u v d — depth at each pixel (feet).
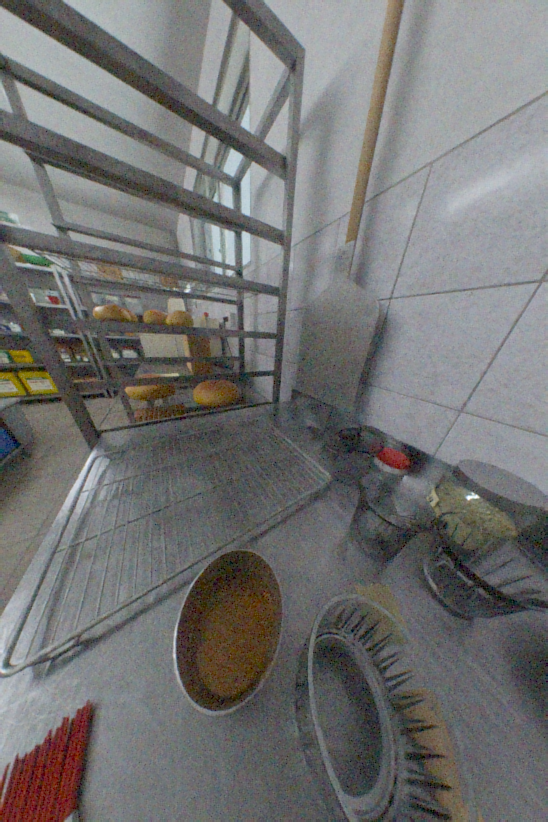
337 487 1.087
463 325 0.964
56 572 0.642
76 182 5.898
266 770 0.373
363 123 1.198
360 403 1.601
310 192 1.658
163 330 1.538
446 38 0.847
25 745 0.380
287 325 2.323
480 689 0.477
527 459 0.862
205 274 1.530
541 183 0.708
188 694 0.348
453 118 0.872
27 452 4.742
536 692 0.478
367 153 1.086
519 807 0.357
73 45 0.908
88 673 0.462
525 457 0.867
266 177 2.157
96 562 0.676
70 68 3.223
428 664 0.340
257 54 1.912
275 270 2.327
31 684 0.444
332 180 1.456
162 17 2.623
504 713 0.448
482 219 0.846
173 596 0.604
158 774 0.363
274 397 2.449
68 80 3.387
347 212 1.399
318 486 1.005
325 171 1.493
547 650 0.547
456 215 0.913
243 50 2.338
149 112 3.810
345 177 1.363
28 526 3.240
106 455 1.218
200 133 3.703
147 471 1.038
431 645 0.541
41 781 0.343
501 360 0.875
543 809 0.357
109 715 0.415
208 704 0.365
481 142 0.810
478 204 0.848
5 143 4.721
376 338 1.374
